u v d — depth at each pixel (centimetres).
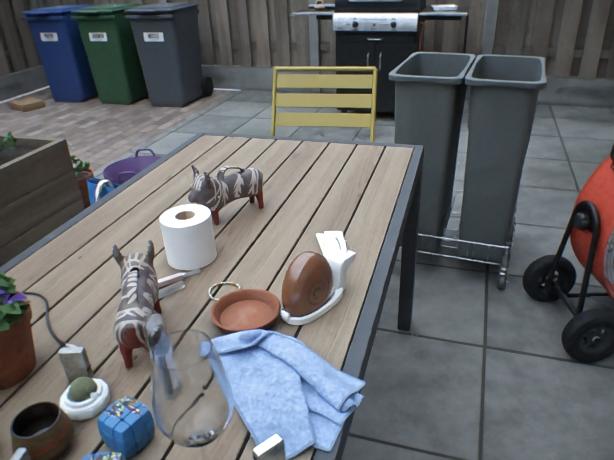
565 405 160.5
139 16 453.1
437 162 201.4
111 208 130.1
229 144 170.6
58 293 97.5
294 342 80.1
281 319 88.6
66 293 97.5
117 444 63.0
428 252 222.8
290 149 164.4
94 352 82.5
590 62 436.6
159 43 464.2
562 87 453.3
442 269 231.4
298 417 67.7
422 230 218.4
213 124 439.7
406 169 146.7
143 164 302.3
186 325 87.9
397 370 176.9
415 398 165.5
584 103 453.9
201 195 114.6
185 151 166.1
